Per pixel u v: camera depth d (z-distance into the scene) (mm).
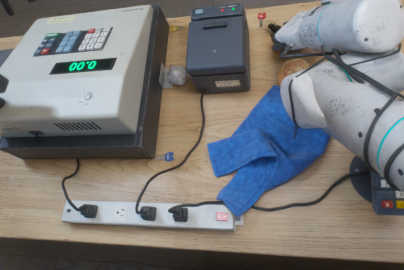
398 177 414
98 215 817
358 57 606
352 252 683
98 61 827
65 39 925
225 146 837
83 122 770
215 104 916
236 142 830
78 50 884
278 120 842
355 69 551
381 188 616
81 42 908
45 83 821
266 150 765
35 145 876
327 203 736
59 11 2655
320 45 693
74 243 1764
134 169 888
